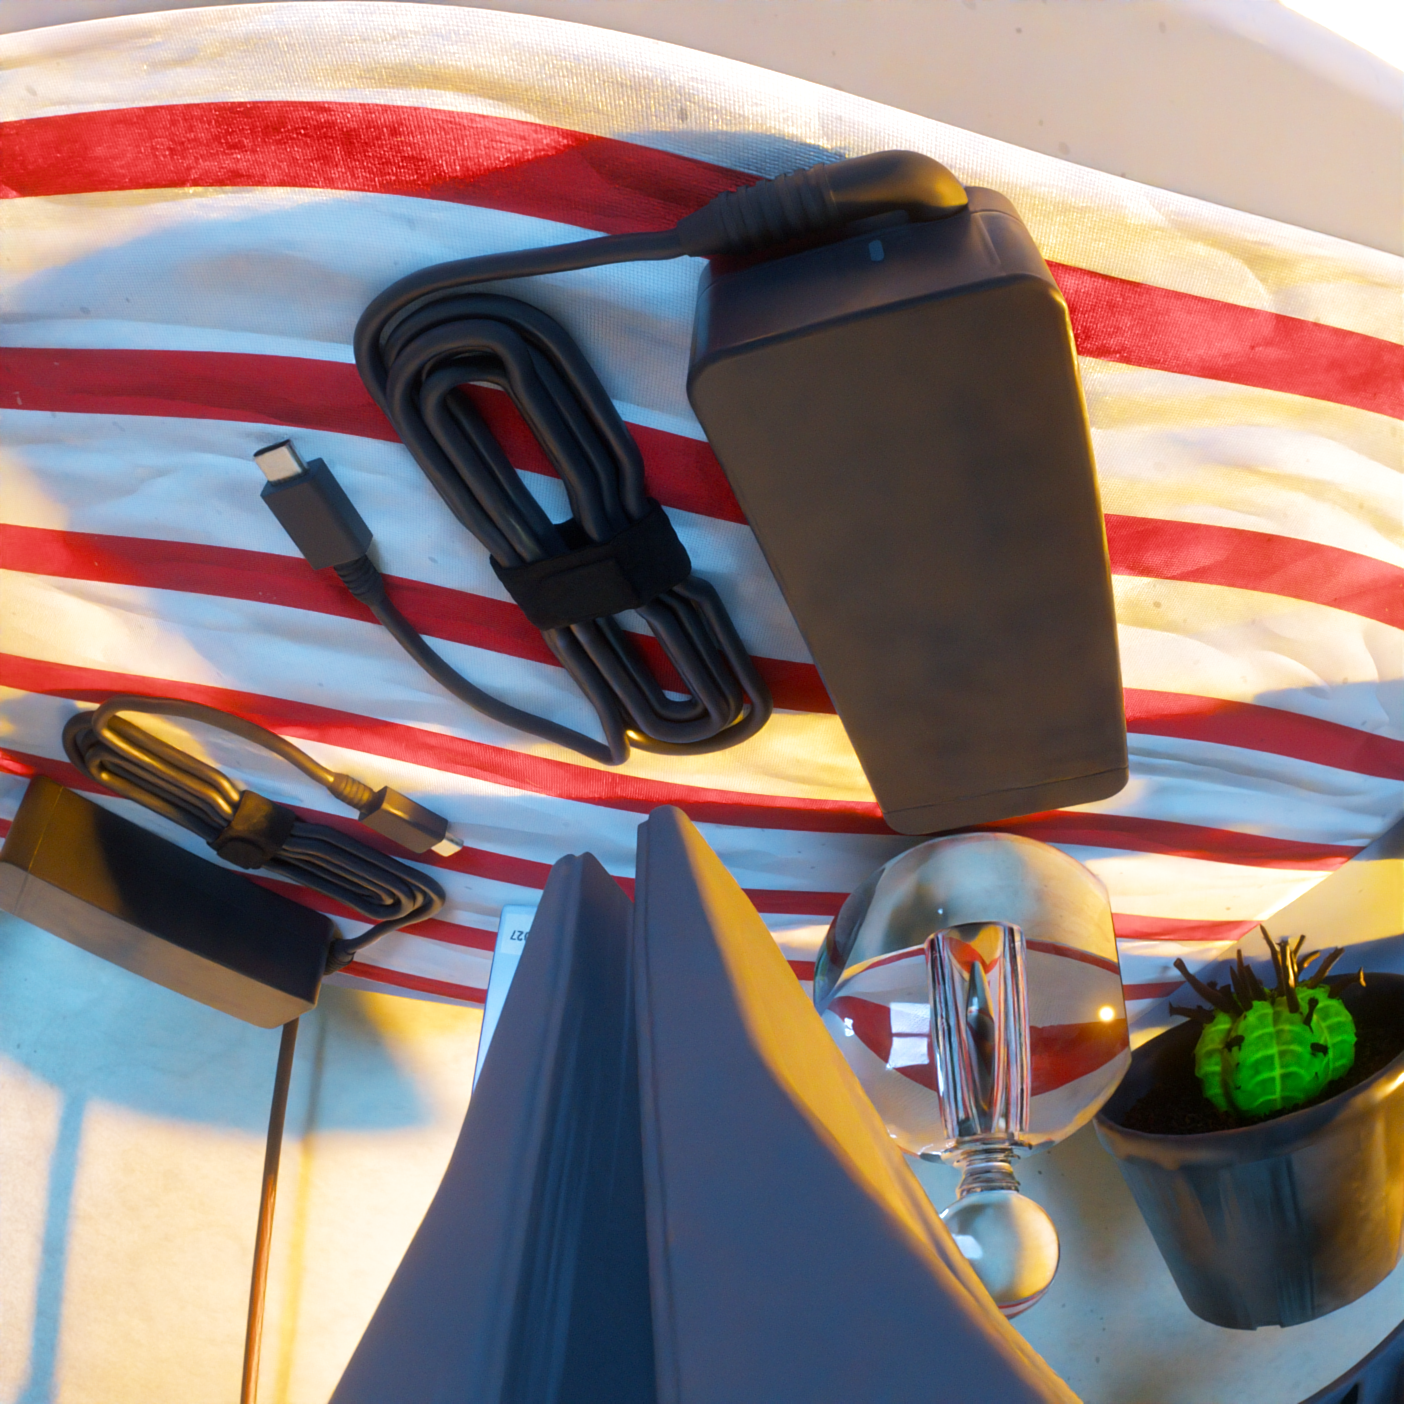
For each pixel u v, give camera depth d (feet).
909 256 0.350
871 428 0.374
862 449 0.383
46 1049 1.277
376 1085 1.366
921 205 0.357
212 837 0.792
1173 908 0.864
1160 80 0.325
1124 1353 1.226
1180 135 0.344
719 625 0.585
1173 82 0.325
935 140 0.361
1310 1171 0.690
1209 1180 0.743
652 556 0.531
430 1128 1.341
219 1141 1.261
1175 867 0.807
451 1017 1.453
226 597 0.603
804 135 0.365
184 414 0.488
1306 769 0.687
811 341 0.346
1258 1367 1.205
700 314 0.385
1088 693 0.487
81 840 0.791
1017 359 0.343
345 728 0.707
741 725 0.664
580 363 0.453
